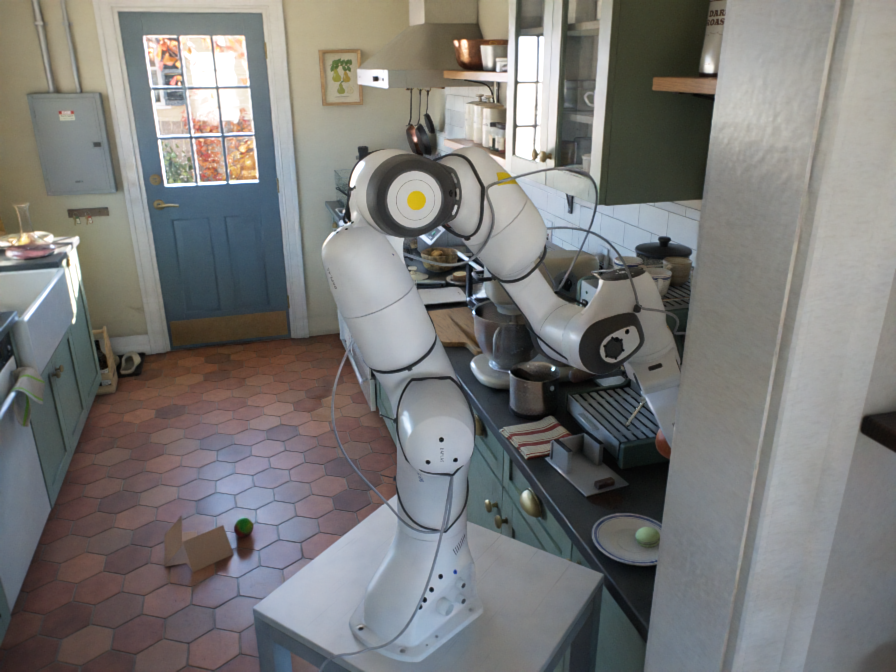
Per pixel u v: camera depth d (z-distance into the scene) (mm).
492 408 1816
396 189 841
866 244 593
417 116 4539
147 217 4293
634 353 1079
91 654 2244
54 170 3979
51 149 3939
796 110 571
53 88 3884
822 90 547
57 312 3016
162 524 2875
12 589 2290
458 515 1077
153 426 3653
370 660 1037
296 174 4452
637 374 1101
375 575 1100
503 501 1835
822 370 629
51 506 2793
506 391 1909
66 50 3883
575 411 1692
